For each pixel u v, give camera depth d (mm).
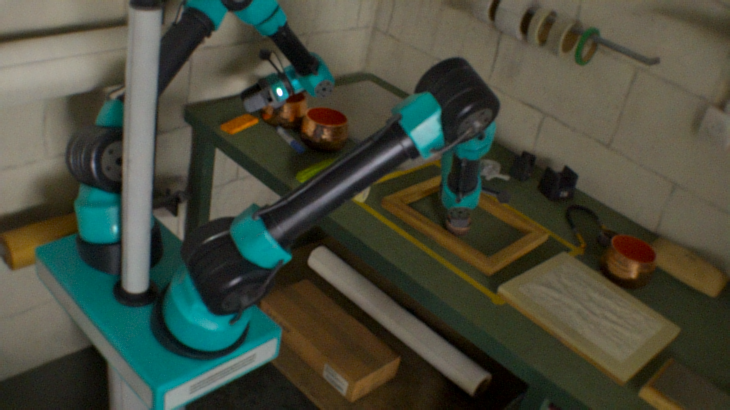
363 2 2443
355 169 1132
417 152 1138
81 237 1416
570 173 2007
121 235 1390
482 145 1238
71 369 2197
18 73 1446
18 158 1789
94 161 1334
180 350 1234
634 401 1341
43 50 1489
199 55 2060
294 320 2239
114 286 1355
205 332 1204
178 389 1206
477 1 2015
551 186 1983
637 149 1942
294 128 2078
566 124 2085
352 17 2442
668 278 1759
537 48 2089
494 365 2364
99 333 1275
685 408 1302
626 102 1930
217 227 1163
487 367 2349
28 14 1619
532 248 1753
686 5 1738
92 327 1292
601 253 1803
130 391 1421
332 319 2278
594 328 1475
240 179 2445
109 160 1357
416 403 2151
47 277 1398
